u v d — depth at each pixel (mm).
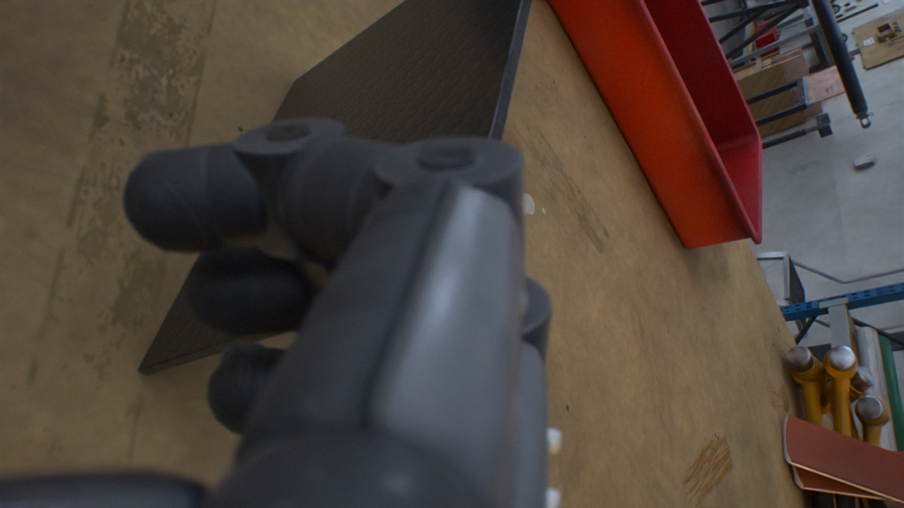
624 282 508
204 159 80
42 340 178
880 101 5179
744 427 651
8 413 167
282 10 290
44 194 189
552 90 499
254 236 83
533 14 511
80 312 188
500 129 135
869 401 791
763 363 774
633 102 565
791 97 5536
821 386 853
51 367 178
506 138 420
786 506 697
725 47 6282
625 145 595
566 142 493
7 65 190
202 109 242
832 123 5341
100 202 202
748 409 677
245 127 255
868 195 4264
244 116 257
